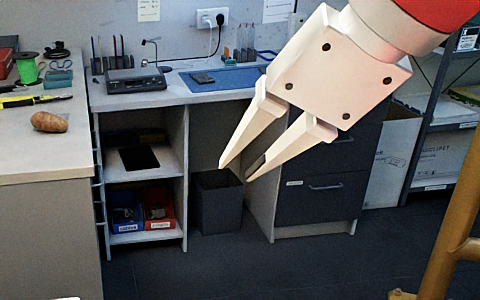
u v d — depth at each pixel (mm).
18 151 1271
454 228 1626
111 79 1993
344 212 2291
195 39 2360
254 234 2440
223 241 2402
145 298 2071
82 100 1609
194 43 2369
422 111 2406
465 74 2618
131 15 2271
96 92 2004
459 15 317
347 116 406
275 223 2284
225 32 2359
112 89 1955
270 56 2321
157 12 2273
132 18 2278
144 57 2378
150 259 2307
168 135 2421
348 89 389
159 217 2396
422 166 2542
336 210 2280
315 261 2229
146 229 2334
